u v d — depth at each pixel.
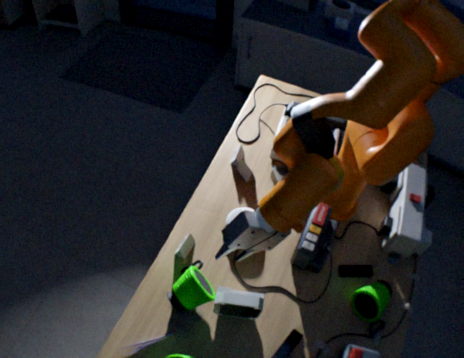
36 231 1.879
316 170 0.546
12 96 2.571
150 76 2.603
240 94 2.458
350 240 0.869
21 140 2.287
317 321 0.752
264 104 1.175
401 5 0.473
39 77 2.687
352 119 0.537
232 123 2.294
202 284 0.755
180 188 2.015
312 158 0.560
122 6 2.984
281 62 2.090
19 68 2.790
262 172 1.010
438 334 1.394
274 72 2.171
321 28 1.917
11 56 2.918
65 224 1.902
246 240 0.640
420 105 0.569
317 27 1.923
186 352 0.731
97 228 1.883
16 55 2.919
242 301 0.705
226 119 2.317
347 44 1.821
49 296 1.660
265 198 0.624
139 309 0.795
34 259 1.780
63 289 1.682
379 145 0.650
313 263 0.800
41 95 2.550
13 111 2.466
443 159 1.944
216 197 0.968
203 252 0.875
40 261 1.773
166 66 2.668
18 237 1.859
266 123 1.122
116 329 0.767
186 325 0.768
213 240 0.893
